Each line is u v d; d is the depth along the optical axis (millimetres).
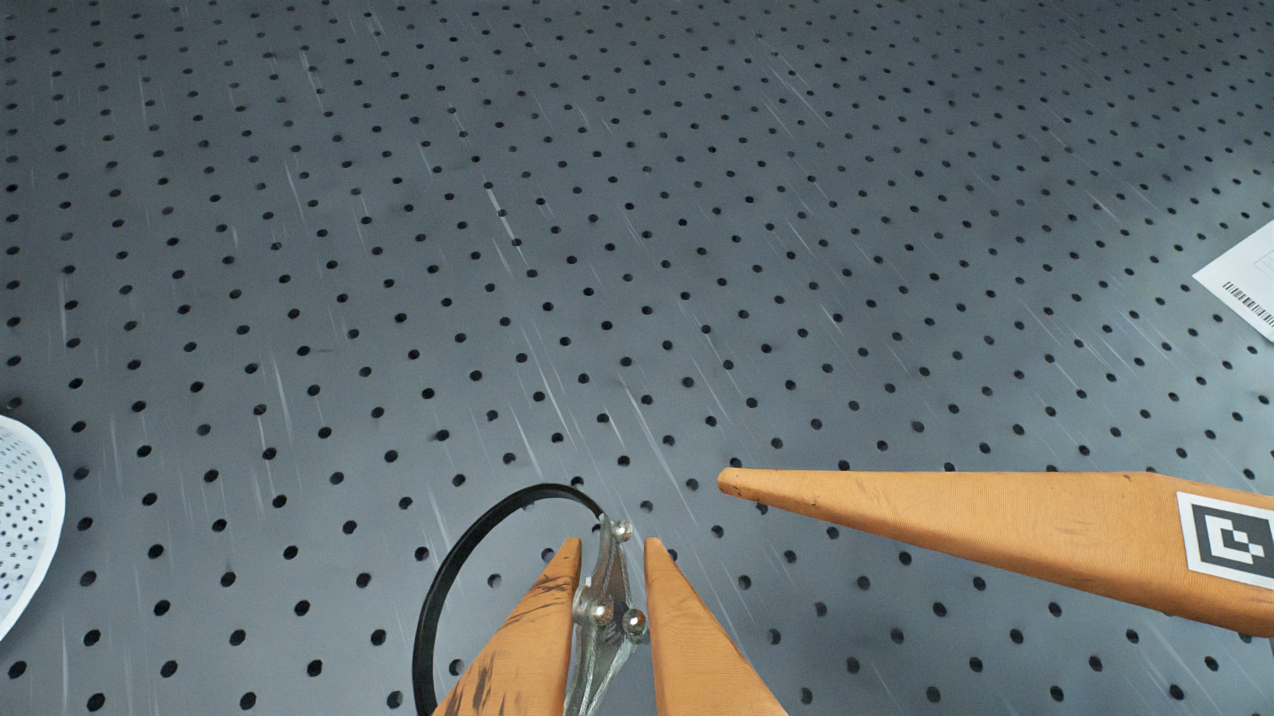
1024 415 295
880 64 430
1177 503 107
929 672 234
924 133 396
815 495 124
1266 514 103
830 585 248
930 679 233
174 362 272
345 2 414
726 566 248
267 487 248
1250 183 398
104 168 324
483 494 254
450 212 329
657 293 314
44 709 205
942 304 326
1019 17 476
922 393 297
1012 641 243
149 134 339
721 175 361
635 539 250
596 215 337
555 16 426
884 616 243
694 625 98
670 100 391
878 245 343
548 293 308
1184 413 304
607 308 306
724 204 349
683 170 360
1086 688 236
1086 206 374
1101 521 108
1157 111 429
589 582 113
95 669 212
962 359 309
